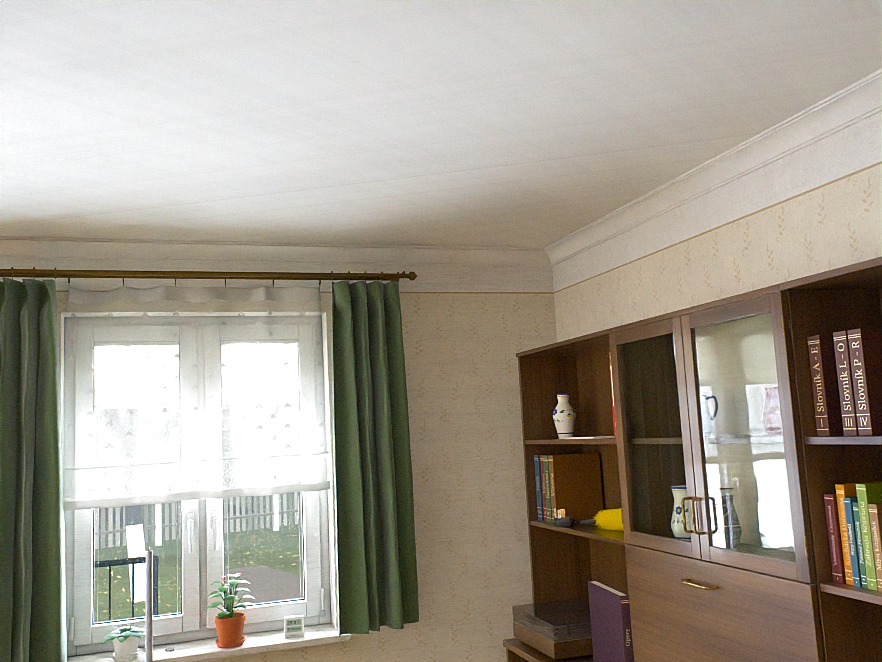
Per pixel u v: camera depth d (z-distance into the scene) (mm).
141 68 1987
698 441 2564
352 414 3657
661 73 2161
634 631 2935
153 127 2354
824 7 1865
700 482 2558
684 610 2648
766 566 2284
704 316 2527
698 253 3094
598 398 3803
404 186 3023
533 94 2250
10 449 3262
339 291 3700
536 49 1985
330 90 2158
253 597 3576
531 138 2590
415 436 3944
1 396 3233
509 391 4116
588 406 3895
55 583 3261
